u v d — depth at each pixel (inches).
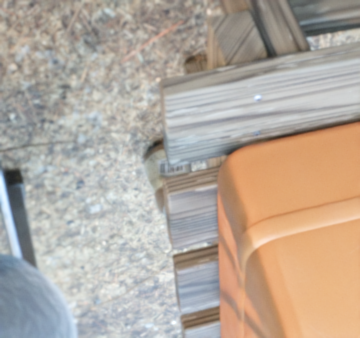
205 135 30.20
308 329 26.75
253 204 29.20
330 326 26.82
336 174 29.91
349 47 29.80
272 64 29.17
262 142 30.65
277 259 28.06
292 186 29.53
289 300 27.32
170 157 30.56
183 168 52.60
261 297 28.07
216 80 28.65
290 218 28.70
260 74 28.90
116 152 52.50
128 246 60.39
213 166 36.42
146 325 69.30
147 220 58.75
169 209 32.87
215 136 30.40
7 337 3.96
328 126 31.87
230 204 29.92
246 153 30.20
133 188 55.67
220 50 29.93
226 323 37.17
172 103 28.44
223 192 30.45
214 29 30.41
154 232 60.06
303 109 30.70
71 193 54.14
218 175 30.75
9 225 33.58
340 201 29.23
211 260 36.64
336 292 27.47
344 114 31.61
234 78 28.74
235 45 30.07
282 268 27.87
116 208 56.72
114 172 53.88
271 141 30.66
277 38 30.63
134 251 61.08
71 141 50.51
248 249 28.65
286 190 29.43
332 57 29.50
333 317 26.99
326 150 30.44
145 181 55.50
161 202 51.10
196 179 32.63
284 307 27.29
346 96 30.85
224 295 35.83
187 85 28.47
